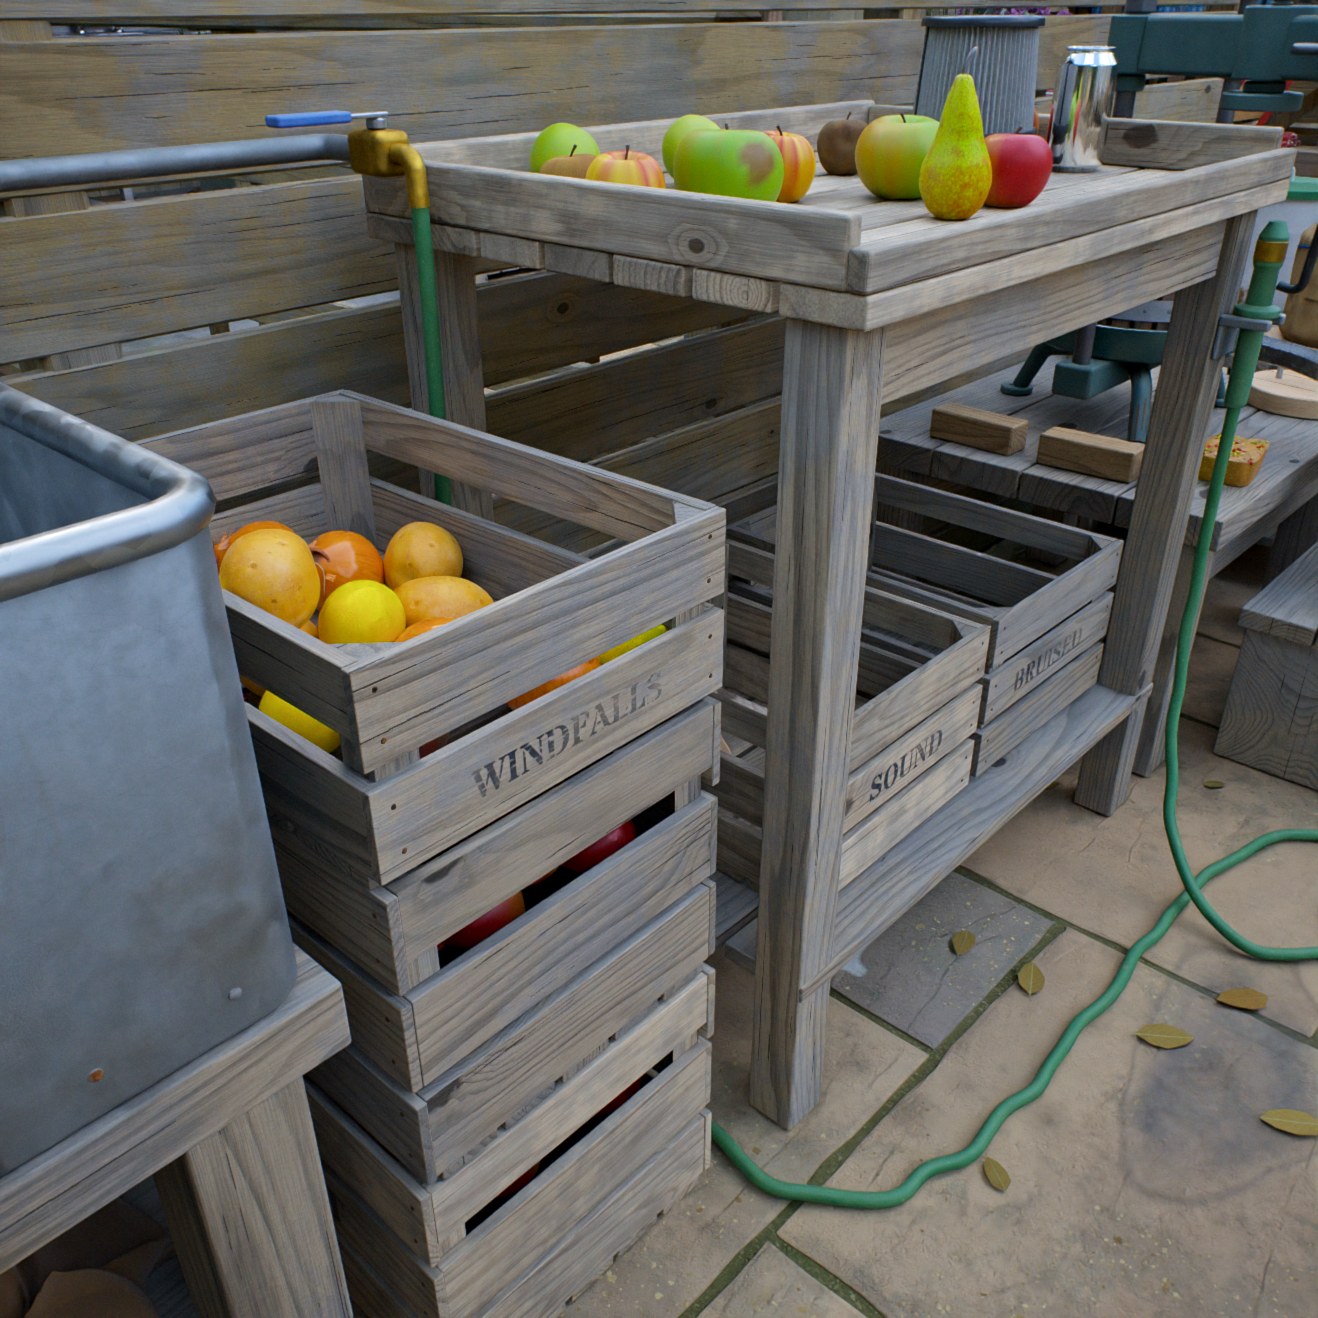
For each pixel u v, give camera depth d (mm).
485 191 1014
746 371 1744
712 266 878
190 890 599
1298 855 1631
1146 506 1499
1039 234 944
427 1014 789
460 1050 828
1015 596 1634
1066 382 1786
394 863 716
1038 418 1948
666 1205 1141
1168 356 1414
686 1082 1088
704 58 1480
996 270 913
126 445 592
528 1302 1011
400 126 1207
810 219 806
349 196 1192
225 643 577
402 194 1091
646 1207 1112
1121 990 1392
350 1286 1053
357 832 711
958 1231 1133
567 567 976
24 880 532
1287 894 1561
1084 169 1365
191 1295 786
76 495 642
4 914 530
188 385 1134
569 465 929
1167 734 1548
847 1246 1122
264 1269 728
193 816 586
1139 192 1051
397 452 1078
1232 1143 1220
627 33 1379
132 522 511
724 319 1670
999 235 899
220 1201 682
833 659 973
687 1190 1165
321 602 1002
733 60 1517
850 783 1173
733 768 1204
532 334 1424
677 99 1469
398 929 739
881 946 1477
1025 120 1311
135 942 586
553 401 1484
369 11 1142
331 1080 902
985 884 1586
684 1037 1057
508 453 973
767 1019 1185
